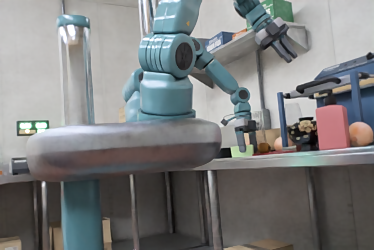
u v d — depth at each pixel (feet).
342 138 3.471
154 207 11.315
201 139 2.838
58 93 10.357
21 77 9.948
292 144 5.591
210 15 9.300
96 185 3.137
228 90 4.939
